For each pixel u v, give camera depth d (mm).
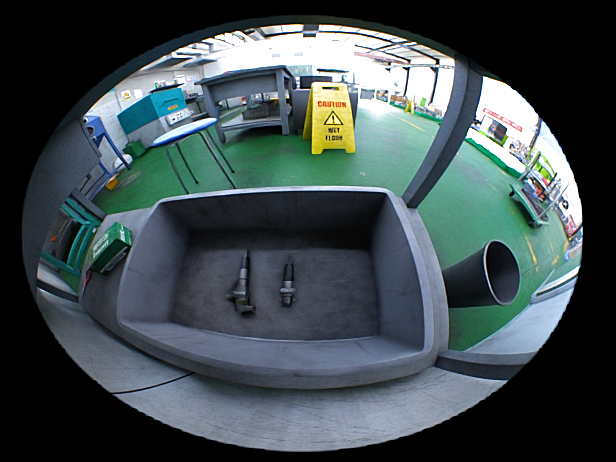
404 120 2067
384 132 1392
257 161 982
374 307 302
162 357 206
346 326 282
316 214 360
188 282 342
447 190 806
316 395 196
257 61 1836
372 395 160
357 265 361
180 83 1512
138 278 225
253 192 293
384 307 272
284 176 863
